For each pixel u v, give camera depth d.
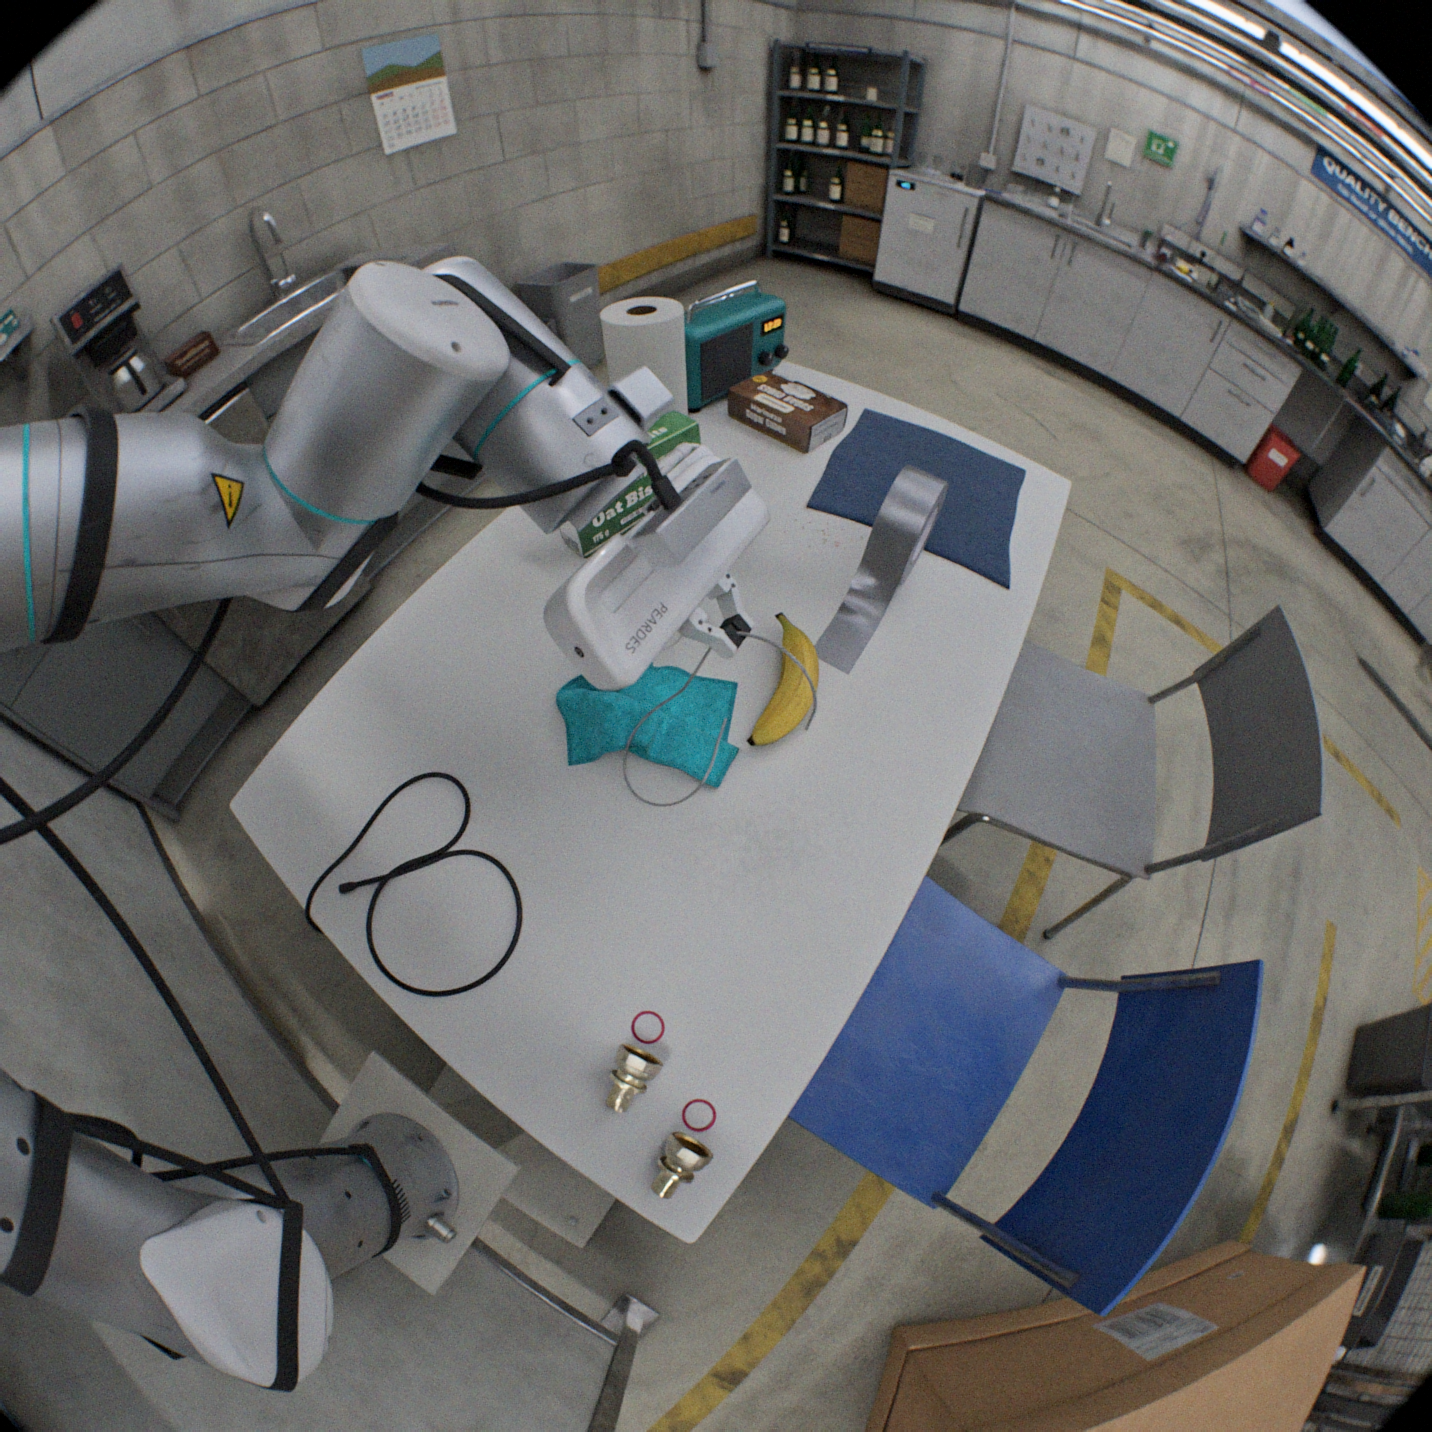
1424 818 1.162
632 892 0.512
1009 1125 0.975
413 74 0.832
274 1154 0.278
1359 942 1.012
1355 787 1.266
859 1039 0.711
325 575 0.287
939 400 2.159
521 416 0.287
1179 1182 0.320
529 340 0.265
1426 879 1.040
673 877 0.518
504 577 0.690
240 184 0.740
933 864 1.254
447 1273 0.422
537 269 1.943
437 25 0.699
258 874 1.256
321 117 0.754
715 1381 0.731
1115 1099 0.494
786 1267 0.867
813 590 0.667
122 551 0.150
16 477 0.090
